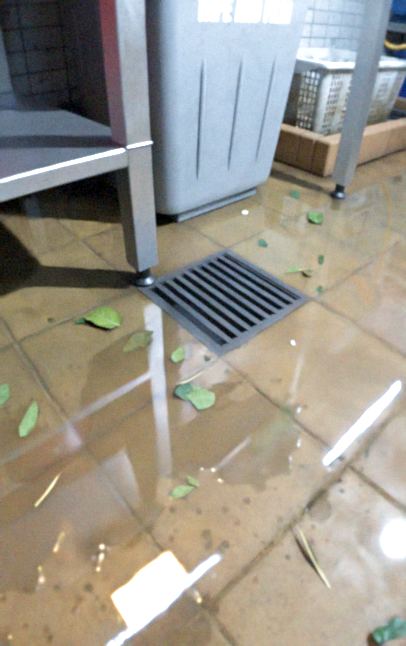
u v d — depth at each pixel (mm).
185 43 560
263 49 662
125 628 279
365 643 269
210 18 560
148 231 568
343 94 1063
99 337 535
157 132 647
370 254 722
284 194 929
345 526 345
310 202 897
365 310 593
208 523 348
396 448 409
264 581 310
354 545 332
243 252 717
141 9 395
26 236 749
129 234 568
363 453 405
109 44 413
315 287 636
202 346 525
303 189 956
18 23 788
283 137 1063
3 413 434
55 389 463
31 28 812
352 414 444
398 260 709
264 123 773
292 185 975
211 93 648
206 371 491
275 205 879
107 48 419
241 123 736
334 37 1475
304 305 599
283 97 770
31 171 416
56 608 287
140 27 406
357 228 803
